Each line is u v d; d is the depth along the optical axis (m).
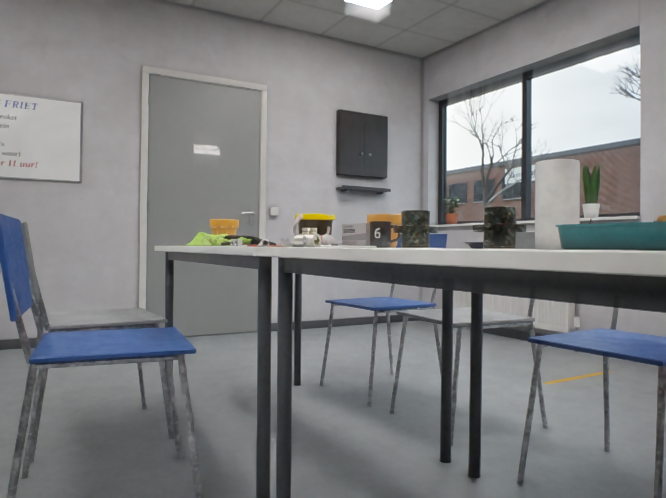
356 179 5.159
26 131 3.781
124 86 4.121
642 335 1.753
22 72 3.778
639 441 2.050
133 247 4.159
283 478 1.389
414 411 2.434
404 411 2.433
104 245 4.055
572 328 3.906
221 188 4.504
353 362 3.469
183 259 2.283
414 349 3.932
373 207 5.256
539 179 1.397
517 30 4.464
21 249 1.585
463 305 4.850
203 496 1.577
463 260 0.751
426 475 1.743
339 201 5.067
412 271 0.927
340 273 1.140
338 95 5.059
